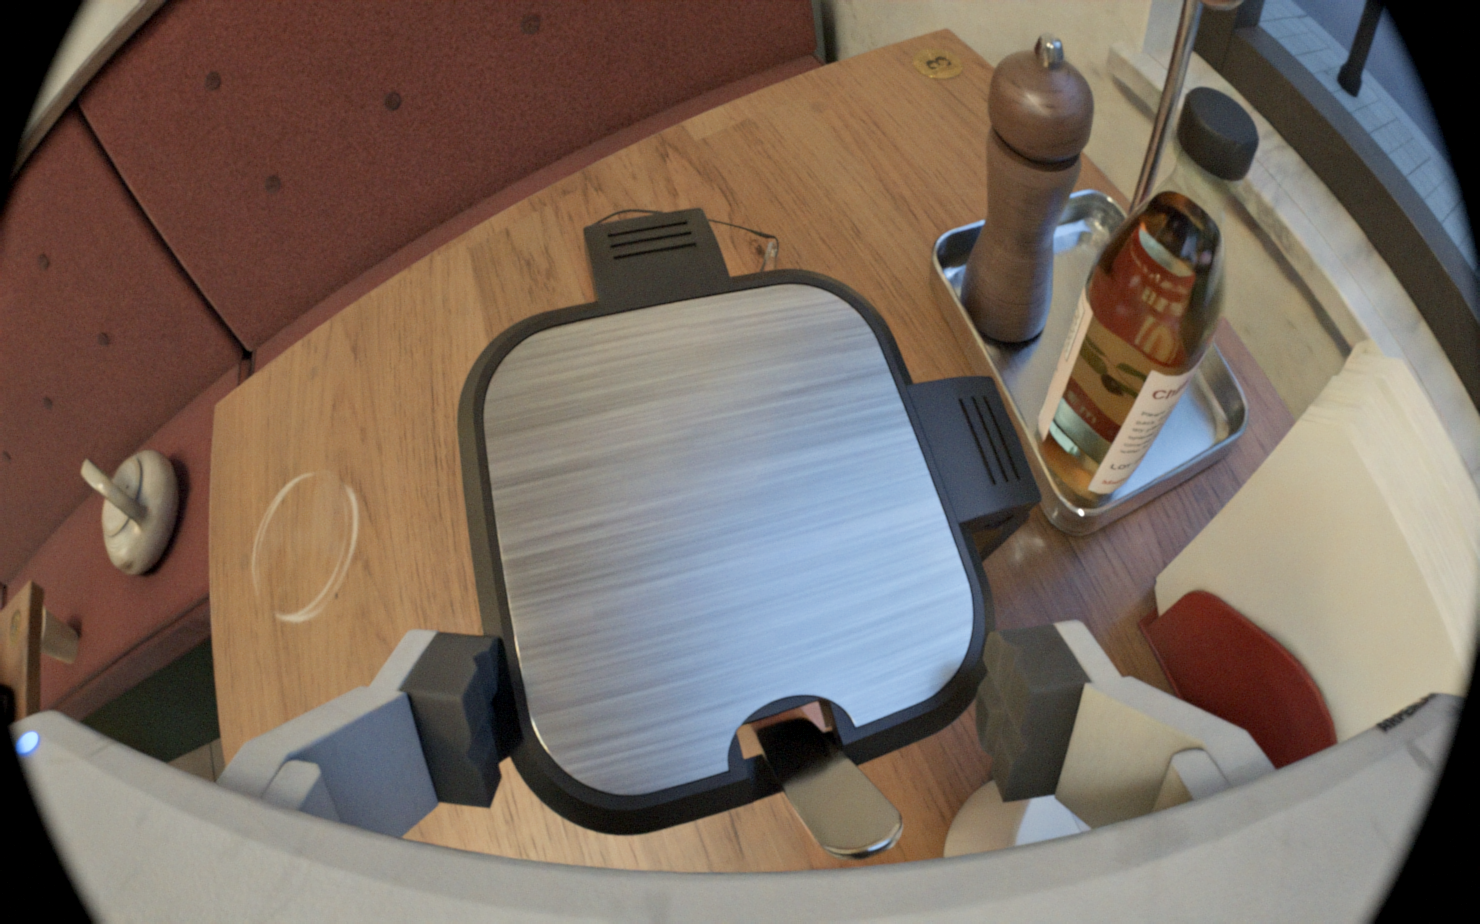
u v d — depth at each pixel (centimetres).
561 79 87.2
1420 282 31.0
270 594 37.2
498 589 9.7
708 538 10.5
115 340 75.4
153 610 74.1
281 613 36.5
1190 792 5.6
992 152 28.2
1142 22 44.7
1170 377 22.2
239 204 75.5
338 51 69.2
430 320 44.6
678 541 10.4
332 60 69.6
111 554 71.2
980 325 36.2
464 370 42.0
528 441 10.7
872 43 94.8
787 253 41.9
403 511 38.2
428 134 84.0
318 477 40.5
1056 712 8.0
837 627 10.1
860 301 12.7
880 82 48.4
